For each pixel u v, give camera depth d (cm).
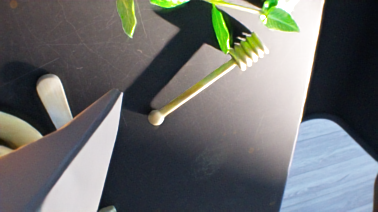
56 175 7.8
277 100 43.3
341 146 181.8
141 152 41.8
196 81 38.8
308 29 39.2
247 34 37.5
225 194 49.7
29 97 34.5
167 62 36.7
